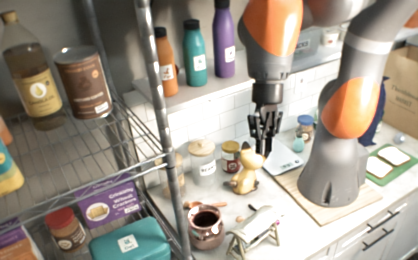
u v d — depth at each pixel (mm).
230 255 1156
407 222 1648
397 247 1828
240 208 1315
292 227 1235
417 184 1377
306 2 788
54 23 906
